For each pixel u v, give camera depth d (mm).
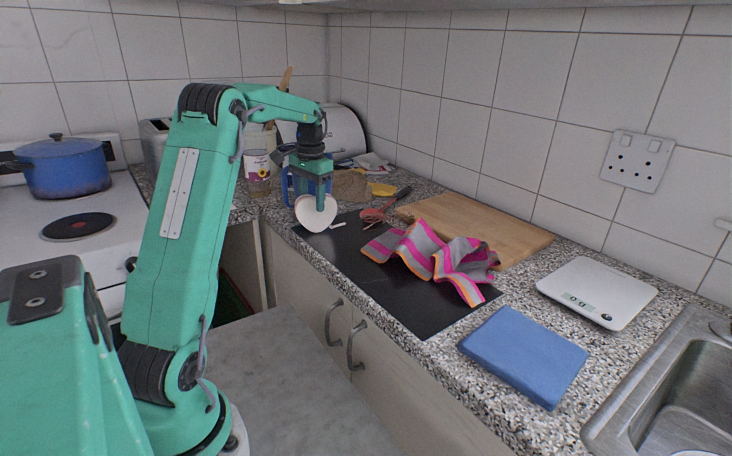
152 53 1270
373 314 715
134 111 1303
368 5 1092
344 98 1644
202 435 505
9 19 1039
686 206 767
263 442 619
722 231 731
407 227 1008
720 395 673
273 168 1305
